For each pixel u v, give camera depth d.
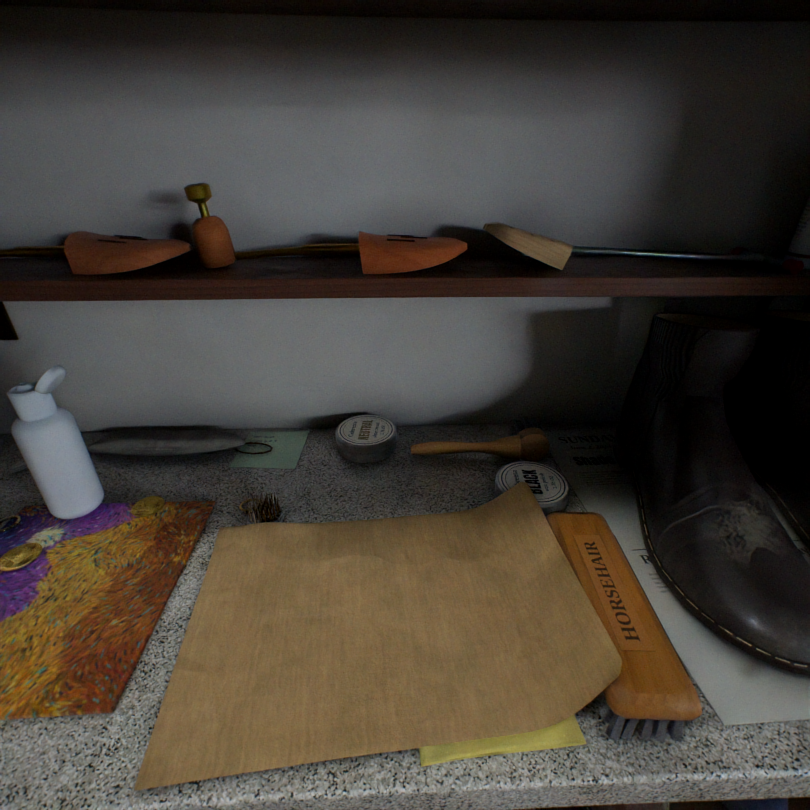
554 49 0.405
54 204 0.445
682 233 0.487
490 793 0.248
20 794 0.243
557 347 0.544
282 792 0.243
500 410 0.582
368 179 0.448
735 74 0.421
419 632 0.323
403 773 0.251
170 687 0.286
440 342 0.534
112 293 0.385
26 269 0.417
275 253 0.425
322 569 0.371
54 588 0.354
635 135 0.440
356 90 0.412
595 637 0.277
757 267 0.443
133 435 0.548
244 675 0.293
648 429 0.435
